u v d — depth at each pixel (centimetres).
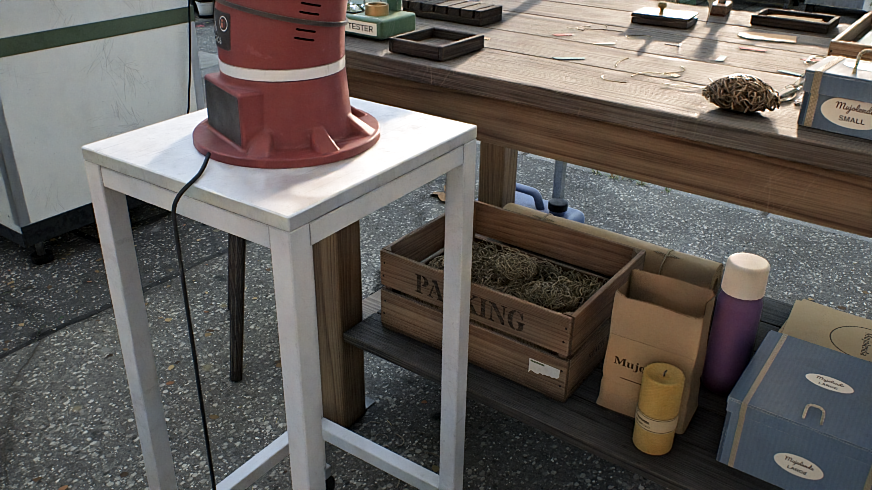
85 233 240.2
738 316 127.7
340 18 81.7
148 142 87.2
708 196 99.6
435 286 139.8
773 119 90.8
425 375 140.9
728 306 128.2
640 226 251.0
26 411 165.3
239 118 80.8
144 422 101.5
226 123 84.0
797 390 116.3
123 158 82.7
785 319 157.3
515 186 193.1
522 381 135.8
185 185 75.9
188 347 187.1
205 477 148.9
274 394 171.7
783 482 115.0
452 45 113.0
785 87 101.8
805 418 110.6
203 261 225.5
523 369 134.5
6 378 175.3
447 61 112.9
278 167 80.6
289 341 77.1
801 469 112.4
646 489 147.9
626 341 124.8
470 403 169.9
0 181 206.5
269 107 81.3
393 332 150.9
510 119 112.9
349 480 148.8
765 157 93.6
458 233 98.6
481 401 134.8
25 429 160.3
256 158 80.5
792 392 115.9
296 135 82.8
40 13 198.2
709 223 253.8
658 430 118.9
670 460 120.5
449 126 93.7
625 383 127.9
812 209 92.6
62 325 194.7
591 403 132.5
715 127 89.9
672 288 127.1
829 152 83.7
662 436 119.7
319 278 148.0
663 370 119.3
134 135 89.2
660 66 112.3
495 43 123.8
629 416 129.7
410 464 124.1
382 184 81.1
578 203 266.5
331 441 131.2
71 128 213.5
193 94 243.2
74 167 217.4
